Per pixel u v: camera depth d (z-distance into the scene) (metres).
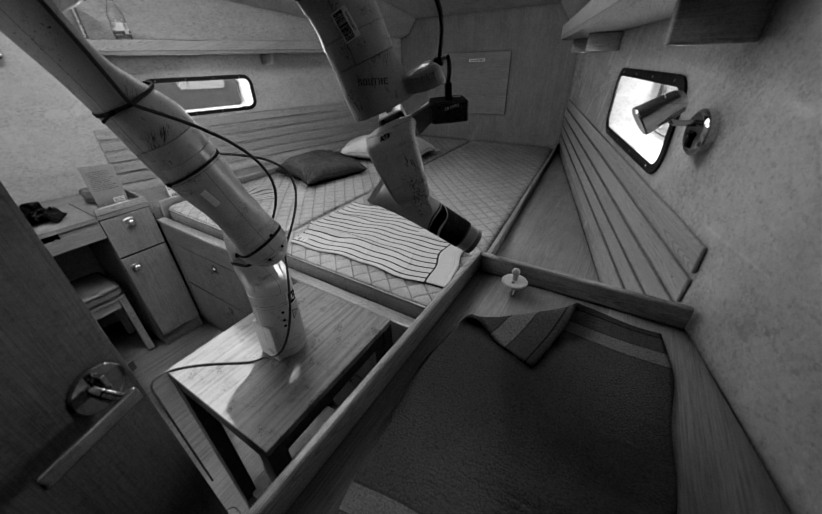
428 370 0.436
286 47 1.891
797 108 0.352
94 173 1.400
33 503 0.377
